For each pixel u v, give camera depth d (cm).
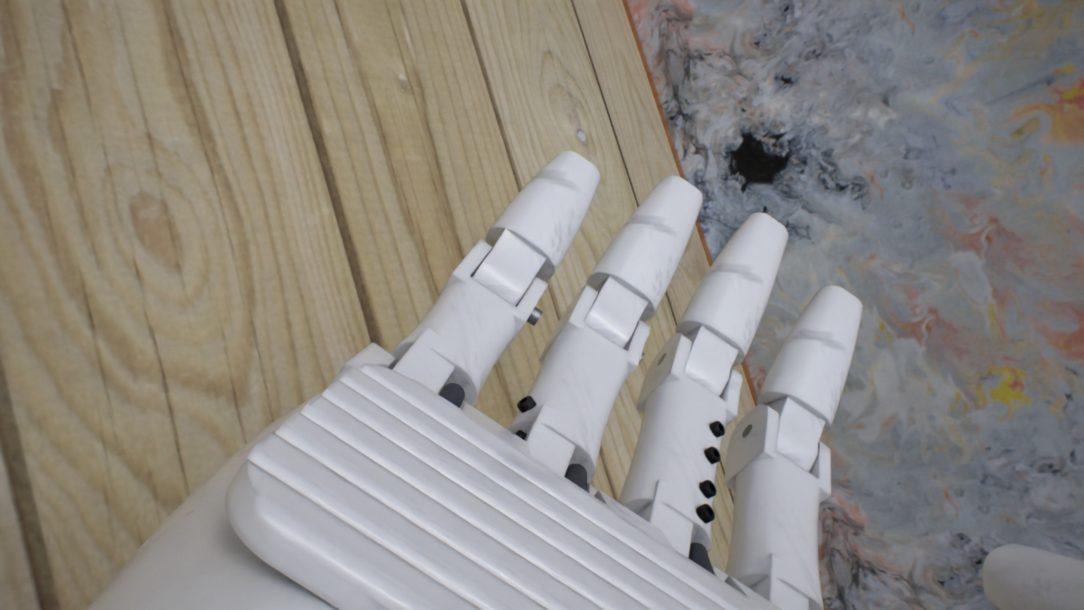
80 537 19.2
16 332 19.5
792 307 51.5
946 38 44.2
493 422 8.9
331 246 28.4
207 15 27.0
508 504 5.5
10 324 19.4
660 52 55.4
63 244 21.0
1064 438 42.8
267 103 28.0
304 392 25.6
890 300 47.7
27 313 19.8
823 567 52.2
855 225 48.4
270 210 26.7
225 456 22.8
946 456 46.7
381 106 32.7
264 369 24.7
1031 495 44.1
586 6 51.7
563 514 5.9
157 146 24.1
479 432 6.4
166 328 22.6
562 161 13.5
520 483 6.0
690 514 10.3
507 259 12.5
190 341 23.0
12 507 18.3
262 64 28.3
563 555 5.3
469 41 39.4
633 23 56.4
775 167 51.2
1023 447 44.1
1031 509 44.2
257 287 25.4
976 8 43.1
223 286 24.4
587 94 48.0
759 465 12.4
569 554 5.5
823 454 13.1
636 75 54.8
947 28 44.1
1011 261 43.4
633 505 10.4
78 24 23.2
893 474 48.7
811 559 11.0
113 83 23.5
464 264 11.8
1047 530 43.8
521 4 44.8
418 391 6.4
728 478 13.0
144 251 22.7
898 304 47.4
